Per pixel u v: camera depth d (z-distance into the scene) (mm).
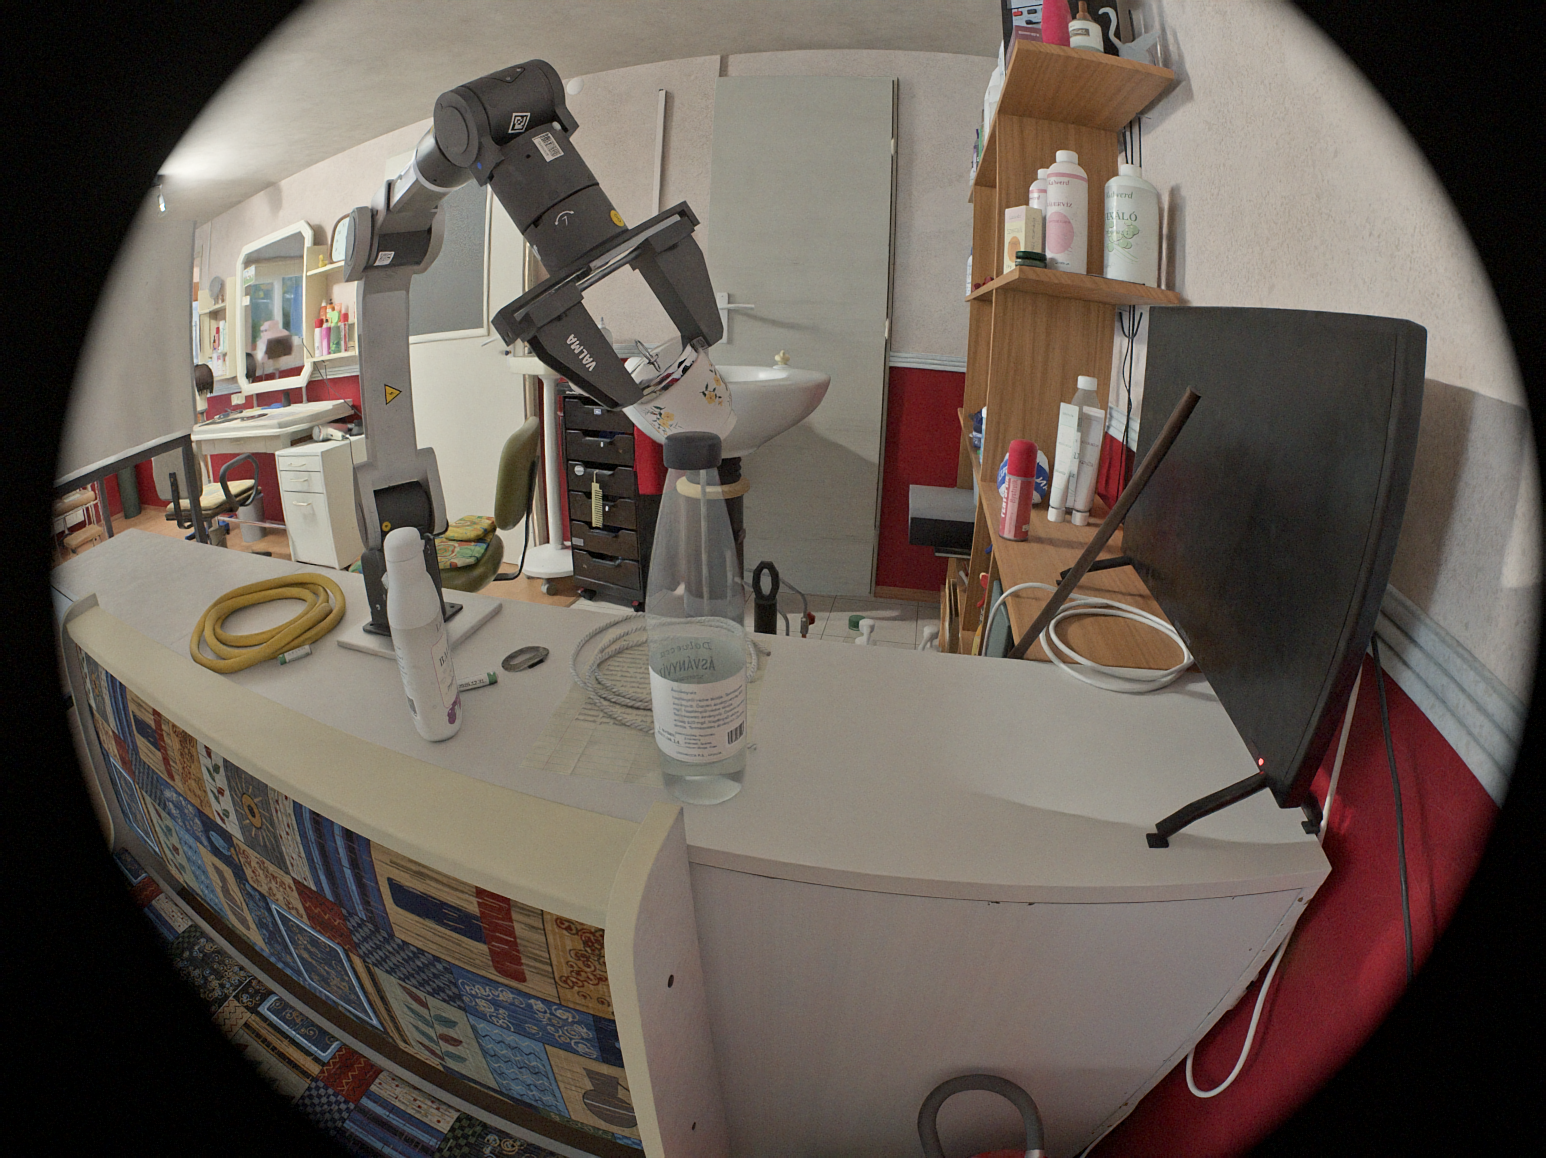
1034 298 1178
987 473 1318
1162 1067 440
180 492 2077
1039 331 1199
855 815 438
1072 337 1189
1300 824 380
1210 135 639
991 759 496
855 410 2463
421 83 1848
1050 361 1215
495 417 2687
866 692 589
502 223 2372
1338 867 356
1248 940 364
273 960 472
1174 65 696
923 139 2088
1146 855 381
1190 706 554
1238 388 471
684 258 402
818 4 1592
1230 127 574
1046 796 451
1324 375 329
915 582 2698
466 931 363
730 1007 479
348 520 2664
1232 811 410
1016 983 410
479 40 1589
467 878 344
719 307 2298
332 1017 574
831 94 2028
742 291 2324
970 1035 445
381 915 382
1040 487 1144
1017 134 1062
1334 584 318
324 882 392
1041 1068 456
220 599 615
